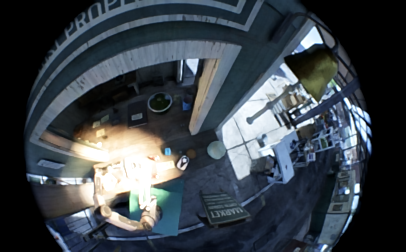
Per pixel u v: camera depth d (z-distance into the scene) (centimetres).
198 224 154.6
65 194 30.1
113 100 191.2
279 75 360.3
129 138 90.8
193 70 250.1
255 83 45.0
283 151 164.8
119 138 88.8
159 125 99.3
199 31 16.4
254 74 39.0
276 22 10.5
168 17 9.1
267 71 35.3
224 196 146.4
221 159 100.1
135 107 97.7
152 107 91.0
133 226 41.9
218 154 86.8
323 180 251.8
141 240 123.5
